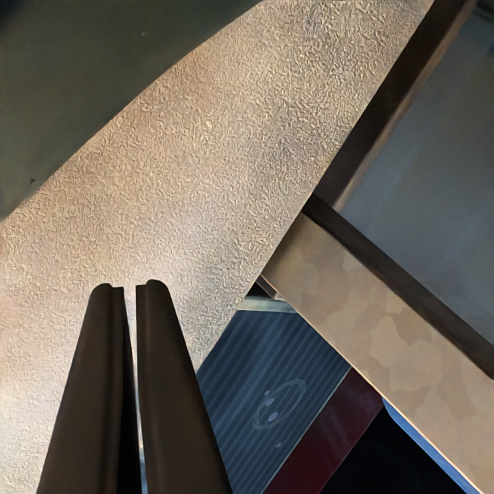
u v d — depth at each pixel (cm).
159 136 22.5
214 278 28.3
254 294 55.0
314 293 29.4
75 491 6.6
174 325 7.9
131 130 21.8
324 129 27.1
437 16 36.7
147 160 22.8
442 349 26.3
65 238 22.6
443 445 26.0
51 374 25.8
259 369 67.9
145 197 23.7
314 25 23.8
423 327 26.8
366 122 38.4
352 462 89.1
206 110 23.1
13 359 24.3
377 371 27.7
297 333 68.3
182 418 7.1
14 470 27.7
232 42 22.1
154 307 8.0
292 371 71.9
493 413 25.2
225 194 25.9
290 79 24.5
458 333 27.3
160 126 22.3
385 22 25.7
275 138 25.8
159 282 8.3
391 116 37.7
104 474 6.7
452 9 36.3
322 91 25.8
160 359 7.5
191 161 24.0
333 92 26.2
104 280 24.7
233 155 25.0
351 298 28.5
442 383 26.2
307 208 30.5
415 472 84.7
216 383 64.8
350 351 28.4
